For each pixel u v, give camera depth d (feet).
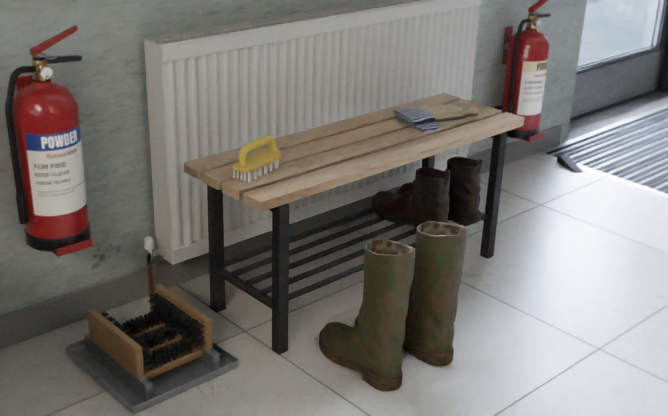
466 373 7.347
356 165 7.493
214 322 7.961
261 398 6.964
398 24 8.991
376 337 6.943
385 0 9.075
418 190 8.461
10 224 7.201
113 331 6.970
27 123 6.531
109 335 7.041
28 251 7.391
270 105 8.196
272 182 7.154
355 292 8.516
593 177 11.357
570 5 11.544
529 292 8.609
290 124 8.429
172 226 7.886
